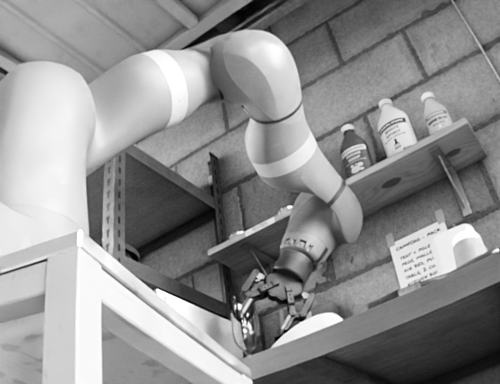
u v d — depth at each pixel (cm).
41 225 65.0
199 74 97.4
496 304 88.6
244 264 160.3
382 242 142.3
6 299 42.7
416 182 138.3
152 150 219.9
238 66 101.9
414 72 158.1
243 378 68.6
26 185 67.3
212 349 61.8
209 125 204.7
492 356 111.5
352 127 151.1
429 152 129.4
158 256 191.9
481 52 146.2
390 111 142.9
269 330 152.0
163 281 141.8
